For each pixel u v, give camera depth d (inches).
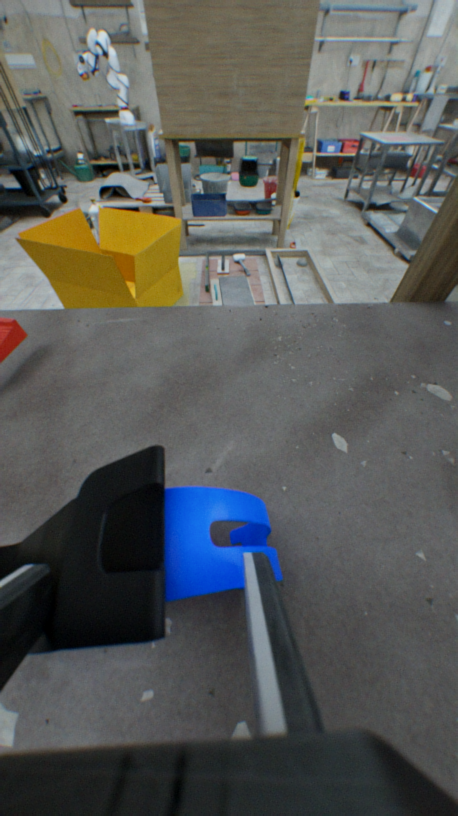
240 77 62.25
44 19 124.83
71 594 2.58
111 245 71.92
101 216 69.81
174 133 69.49
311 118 155.07
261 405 9.94
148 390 10.41
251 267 84.34
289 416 9.62
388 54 136.67
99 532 2.84
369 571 6.61
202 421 9.48
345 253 92.64
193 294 75.10
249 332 12.76
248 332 12.76
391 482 8.06
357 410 9.80
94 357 11.62
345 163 172.21
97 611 2.39
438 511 7.53
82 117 151.26
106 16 124.90
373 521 7.36
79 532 2.95
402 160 112.12
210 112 66.66
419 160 172.20
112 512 3.68
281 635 1.97
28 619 2.93
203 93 64.05
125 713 5.13
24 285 78.36
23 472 8.25
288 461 8.50
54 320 13.38
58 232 62.54
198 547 3.38
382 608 6.15
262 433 9.16
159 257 57.66
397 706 5.18
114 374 10.96
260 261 88.50
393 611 6.12
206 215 86.75
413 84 143.35
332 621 6.00
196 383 10.65
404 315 13.69
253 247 95.72
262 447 8.82
